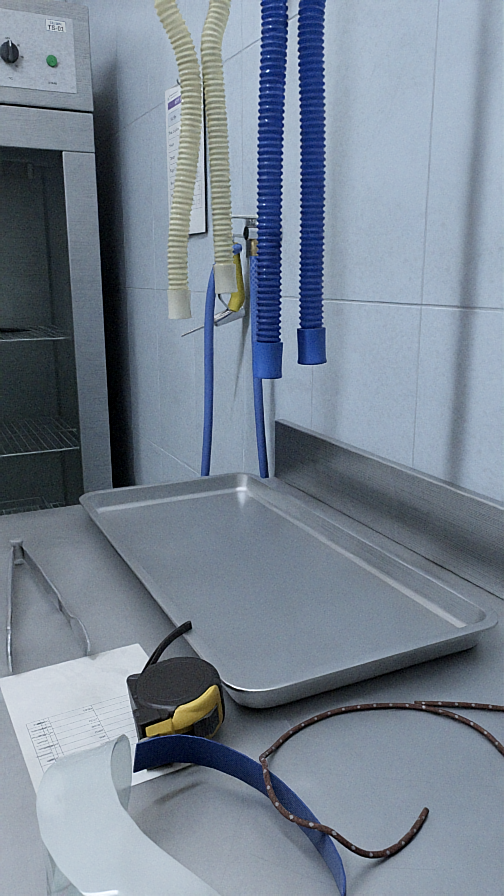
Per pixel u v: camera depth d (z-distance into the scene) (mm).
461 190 758
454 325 790
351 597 742
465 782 478
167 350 1679
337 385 1022
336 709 551
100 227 2105
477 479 784
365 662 571
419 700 570
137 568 752
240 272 1216
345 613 707
